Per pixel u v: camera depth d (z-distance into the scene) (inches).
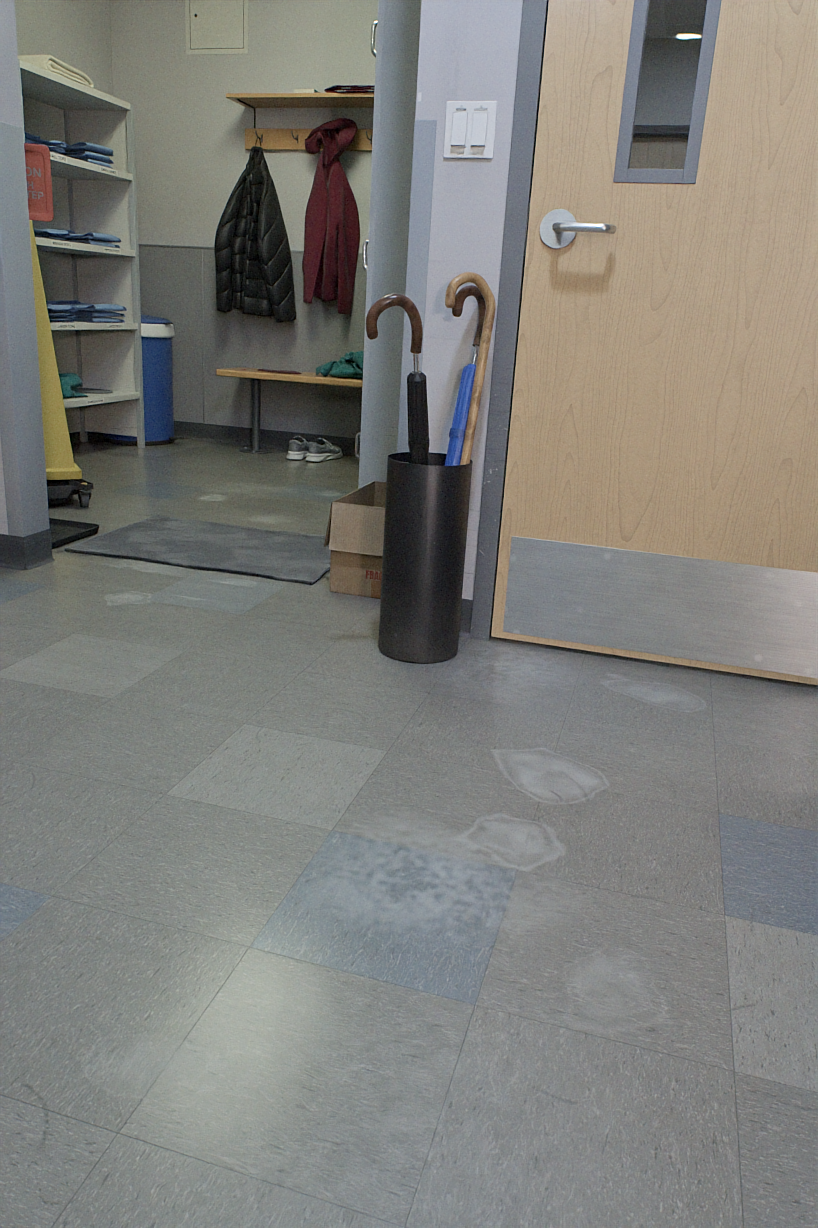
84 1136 36.42
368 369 117.82
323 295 193.06
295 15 182.39
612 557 88.14
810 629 84.76
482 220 83.10
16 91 96.73
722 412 81.67
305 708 76.02
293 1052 41.08
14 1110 37.39
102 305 179.82
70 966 45.52
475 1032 42.83
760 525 83.47
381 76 107.37
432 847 57.38
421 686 81.81
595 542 88.25
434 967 46.91
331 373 189.82
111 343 194.66
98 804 60.03
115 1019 42.37
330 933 49.00
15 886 51.35
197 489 159.99
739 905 53.38
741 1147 37.62
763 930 51.28
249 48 186.72
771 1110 39.48
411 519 82.86
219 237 189.57
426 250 85.17
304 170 190.50
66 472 138.80
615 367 83.18
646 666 89.66
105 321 181.91
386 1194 34.75
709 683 86.30
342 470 186.48
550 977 46.67
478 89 80.12
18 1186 34.24
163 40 191.22
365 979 45.79
